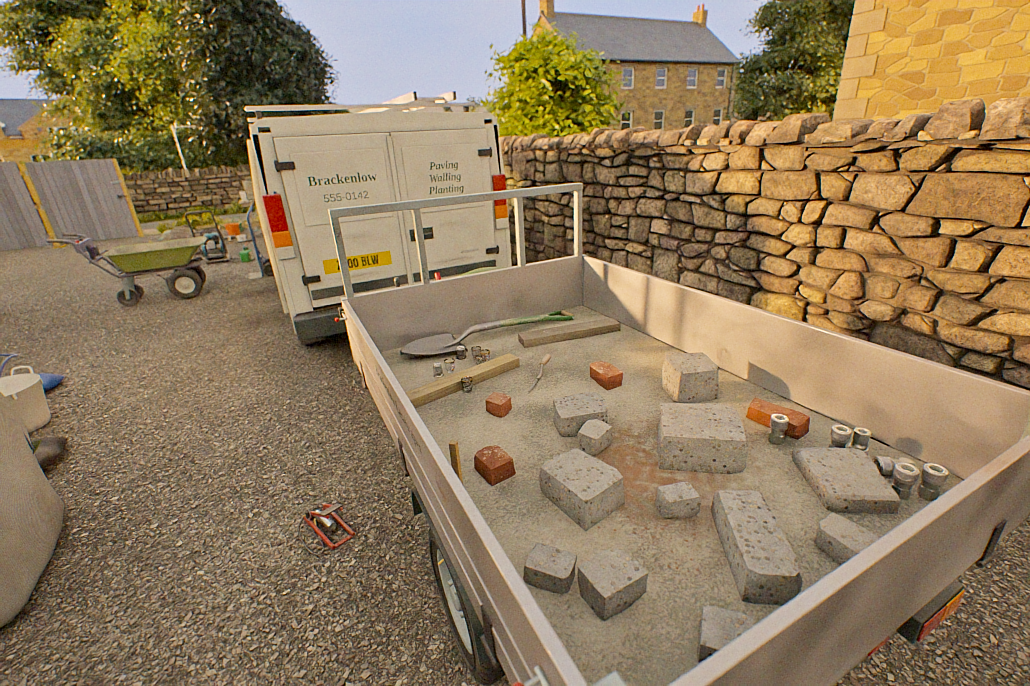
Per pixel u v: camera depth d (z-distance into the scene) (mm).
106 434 3254
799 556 1159
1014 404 1231
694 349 2201
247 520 2410
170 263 6111
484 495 1418
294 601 1964
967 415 1326
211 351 4539
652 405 1837
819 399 1708
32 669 1753
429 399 1939
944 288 2469
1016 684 1535
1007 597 1811
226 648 1788
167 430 3254
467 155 3840
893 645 1671
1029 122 2086
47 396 3834
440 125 3718
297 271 3582
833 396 1659
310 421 3256
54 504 2318
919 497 1318
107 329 5305
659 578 1122
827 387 1671
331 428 3167
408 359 2354
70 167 10669
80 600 2016
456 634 1713
